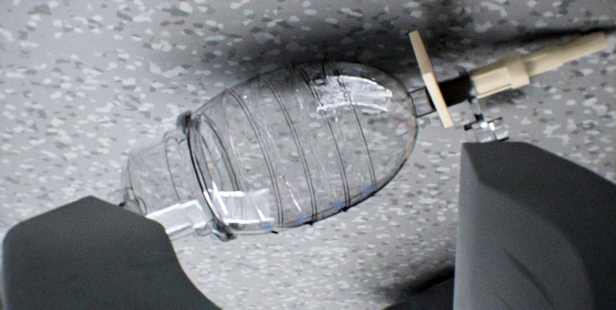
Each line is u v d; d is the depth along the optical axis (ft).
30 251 0.606
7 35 0.928
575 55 0.893
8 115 1.049
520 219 0.612
